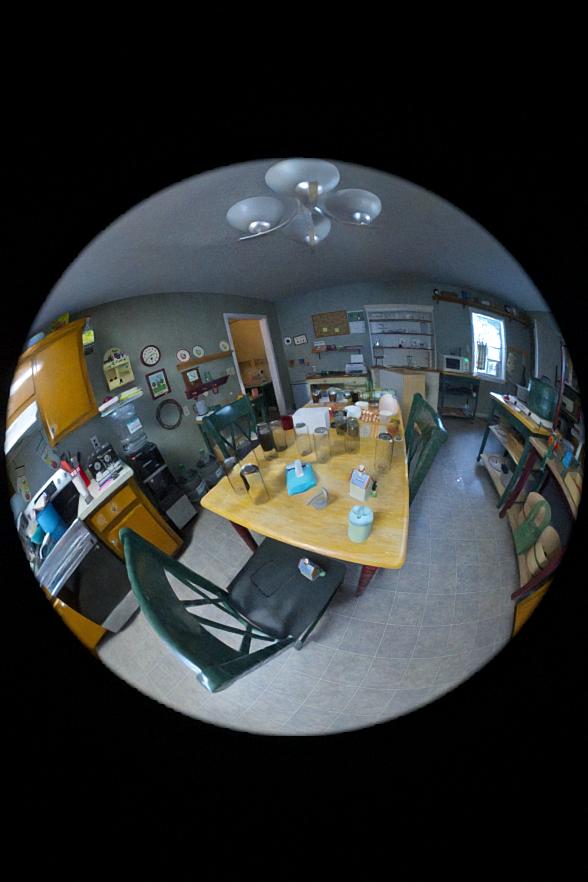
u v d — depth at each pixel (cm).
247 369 401.2
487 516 88.3
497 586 37.8
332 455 89.6
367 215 23.1
